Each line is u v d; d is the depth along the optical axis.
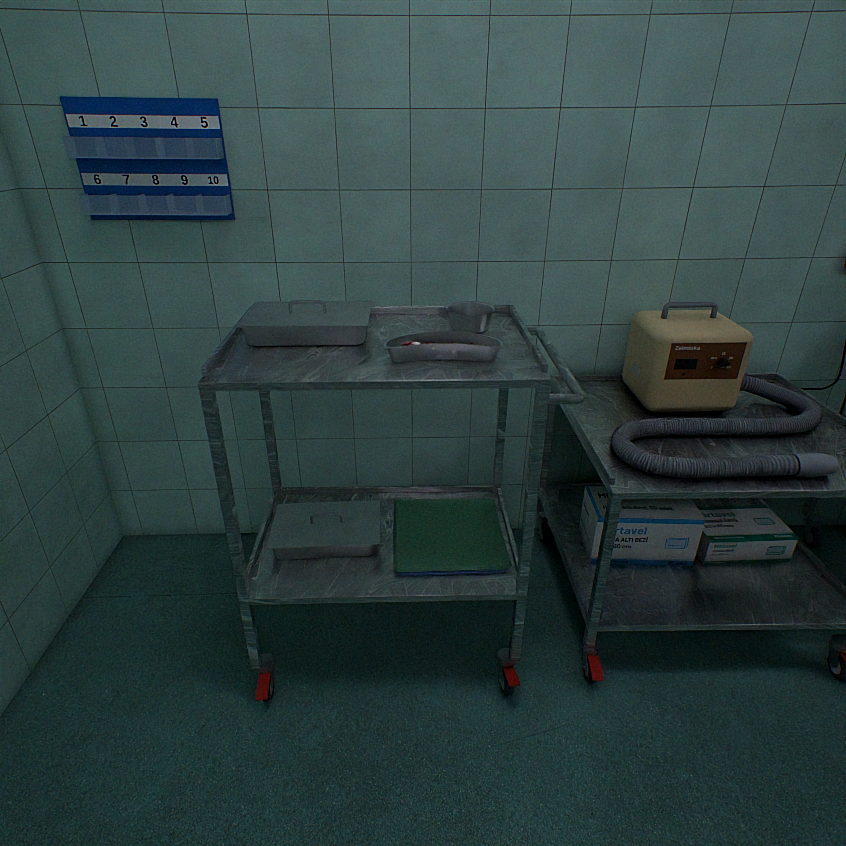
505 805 1.322
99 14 1.443
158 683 1.605
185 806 1.324
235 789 1.355
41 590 1.688
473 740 1.456
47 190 1.621
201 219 1.659
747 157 1.626
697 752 1.434
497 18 1.464
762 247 1.740
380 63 1.501
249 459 2.032
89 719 1.513
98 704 1.551
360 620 1.799
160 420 1.954
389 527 1.647
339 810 1.313
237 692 1.578
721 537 1.704
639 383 1.694
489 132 1.579
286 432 1.986
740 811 1.317
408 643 1.721
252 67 1.499
